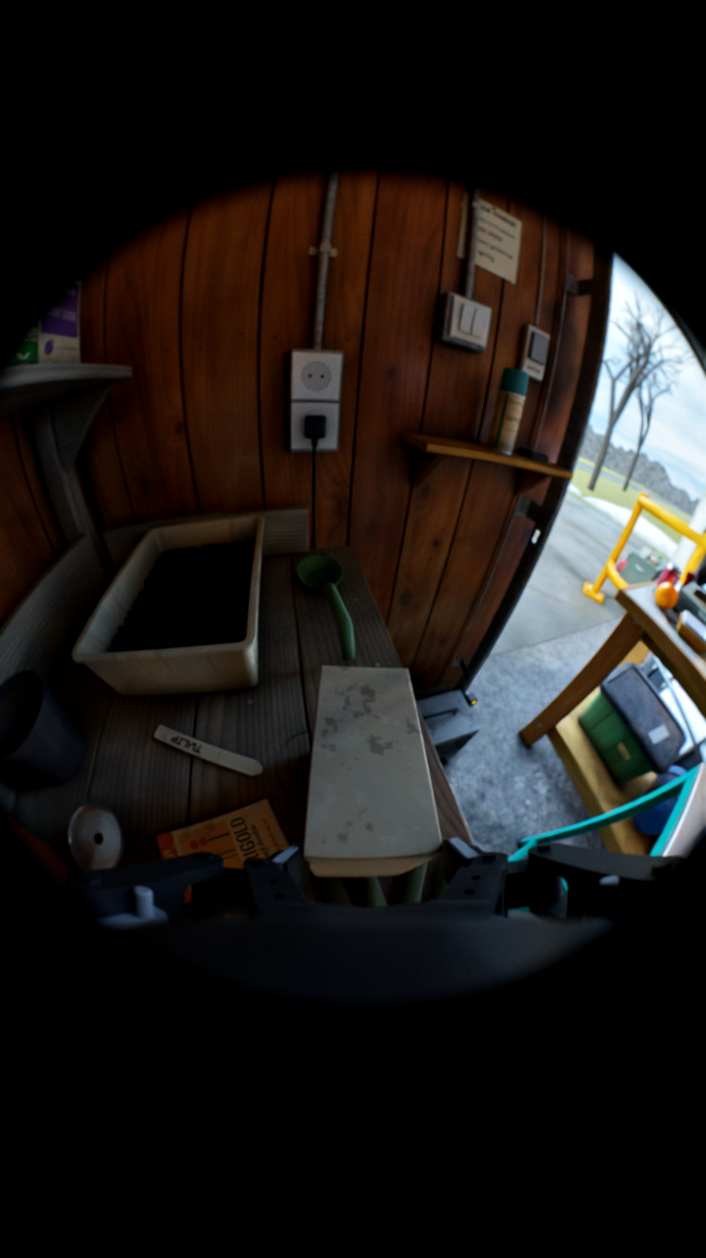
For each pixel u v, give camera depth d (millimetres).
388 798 113
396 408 474
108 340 240
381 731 148
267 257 239
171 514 490
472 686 1320
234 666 249
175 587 344
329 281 293
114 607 267
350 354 391
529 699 1254
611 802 622
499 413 439
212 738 236
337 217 204
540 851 54
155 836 147
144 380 317
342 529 620
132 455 391
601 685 799
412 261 281
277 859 73
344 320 347
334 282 296
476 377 452
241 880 56
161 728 228
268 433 451
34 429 198
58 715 154
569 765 821
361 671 190
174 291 232
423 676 1131
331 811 106
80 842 102
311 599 418
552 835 561
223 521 423
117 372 219
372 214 205
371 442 509
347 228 223
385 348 393
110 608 258
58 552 315
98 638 227
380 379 431
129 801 163
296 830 181
